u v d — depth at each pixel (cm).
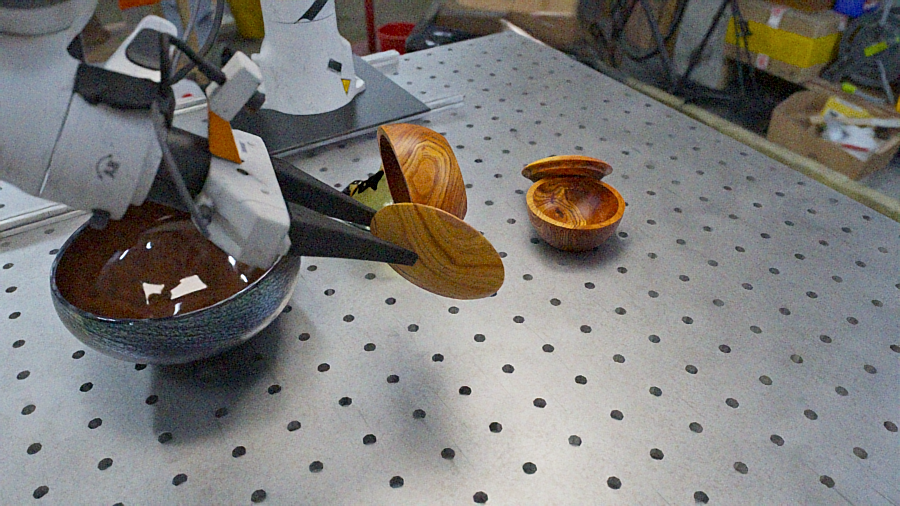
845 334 67.2
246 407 59.3
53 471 53.7
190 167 40.6
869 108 267.3
